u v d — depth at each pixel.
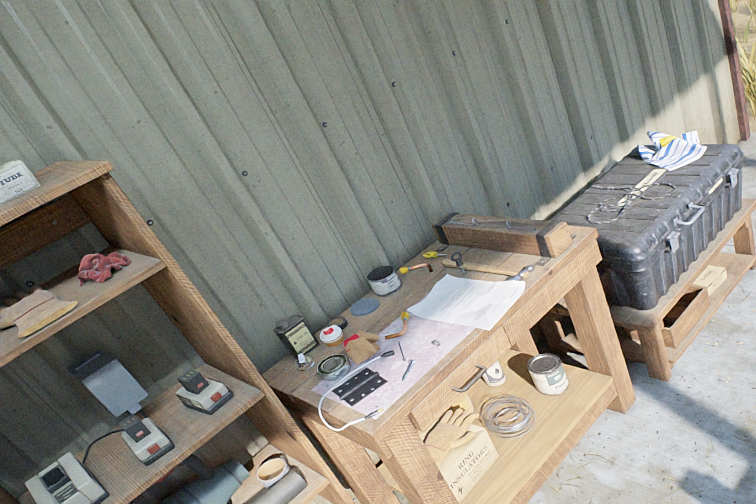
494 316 1.698
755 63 4.478
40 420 1.503
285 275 1.853
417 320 1.805
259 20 1.658
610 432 2.251
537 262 1.859
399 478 1.653
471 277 1.915
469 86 2.247
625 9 2.800
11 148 1.366
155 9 1.515
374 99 1.983
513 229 1.913
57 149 1.407
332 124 1.896
